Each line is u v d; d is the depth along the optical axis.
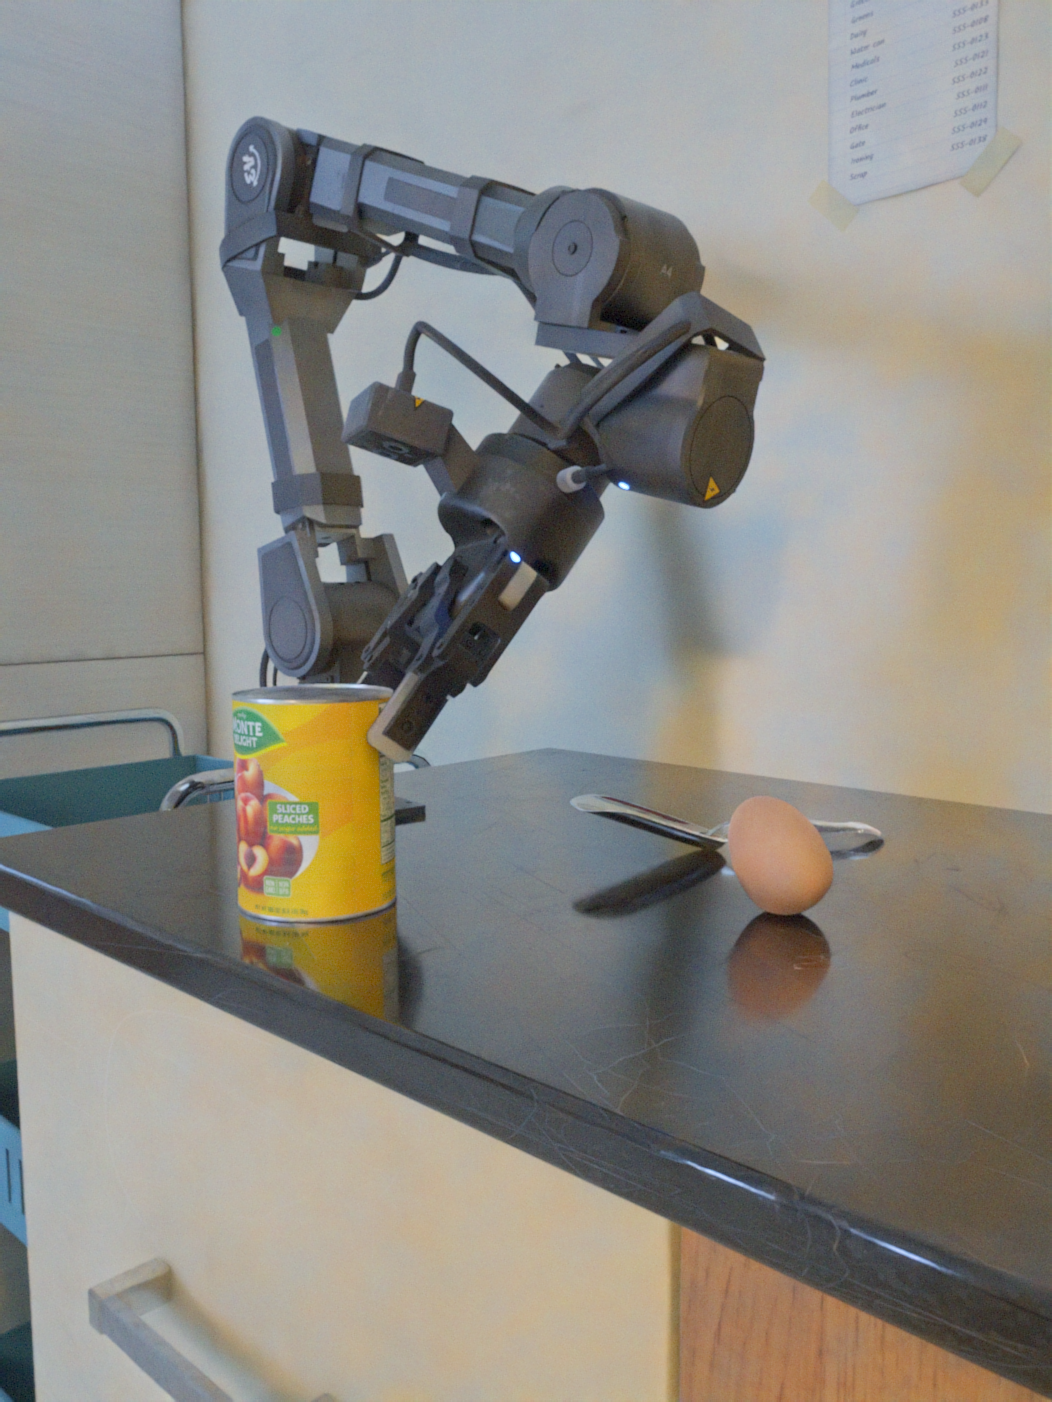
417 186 0.642
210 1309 0.571
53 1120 0.684
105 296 1.339
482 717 1.126
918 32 0.776
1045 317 0.737
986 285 0.761
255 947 0.493
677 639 0.957
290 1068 0.503
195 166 1.390
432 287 1.124
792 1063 0.373
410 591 0.629
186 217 1.405
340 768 0.523
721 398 0.538
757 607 0.902
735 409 0.549
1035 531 0.752
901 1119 0.334
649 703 0.983
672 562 0.954
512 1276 0.415
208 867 0.629
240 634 1.408
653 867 0.623
